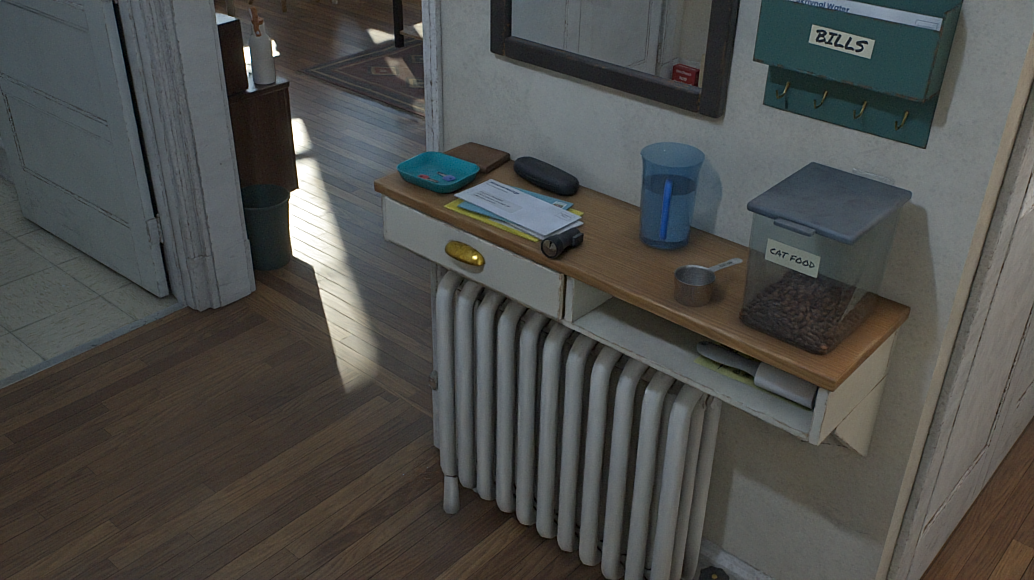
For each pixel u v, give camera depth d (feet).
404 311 10.943
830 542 6.426
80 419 9.252
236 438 9.050
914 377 5.564
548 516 7.342
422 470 8.717
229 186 10.459
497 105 6.927
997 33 4.604
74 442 8.972
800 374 4.936
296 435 9.098
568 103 6.487
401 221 6.642
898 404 5.699
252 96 11.395
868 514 6.139
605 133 6.375
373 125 15.597
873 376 5.439
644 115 6.114
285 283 11.415
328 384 9.772
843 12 4.834
